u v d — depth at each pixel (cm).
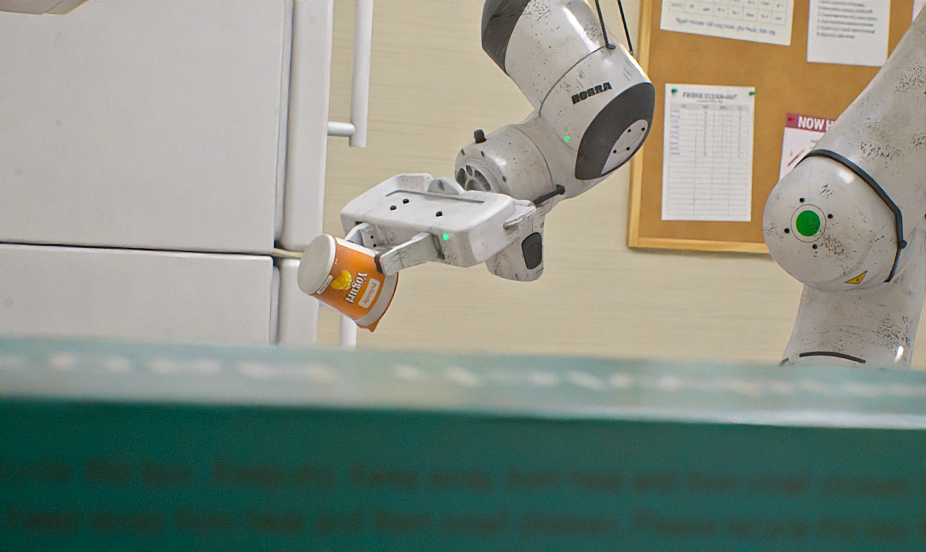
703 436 20.7
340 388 21.2
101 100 210.4
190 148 214.5
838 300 156.4
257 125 217.2
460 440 20.0
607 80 154.2
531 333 326.2
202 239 215.6
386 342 316.5
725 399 22.6
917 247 153.5
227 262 216.9
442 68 317.1
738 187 338.1
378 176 314.2
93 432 19.0
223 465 19.3
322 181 220.6
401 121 315.1
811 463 21.1
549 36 155.7
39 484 18.9
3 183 207.1
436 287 319.2
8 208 207.5
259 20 216.5
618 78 154.4
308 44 218.8
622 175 330.7
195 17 213.7
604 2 327.4
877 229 143.7
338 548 19.7
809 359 152.1
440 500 20.0
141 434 19.1
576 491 20.4
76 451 18.9
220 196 216.1
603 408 20.7
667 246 333.1
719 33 334.8
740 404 22.1
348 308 152.3
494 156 158.3
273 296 220.3
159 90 212.7
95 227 211.1
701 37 333.6
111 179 211.4
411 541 19.9
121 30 210.8
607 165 159.2
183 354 24.3
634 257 332.6
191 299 215.6
